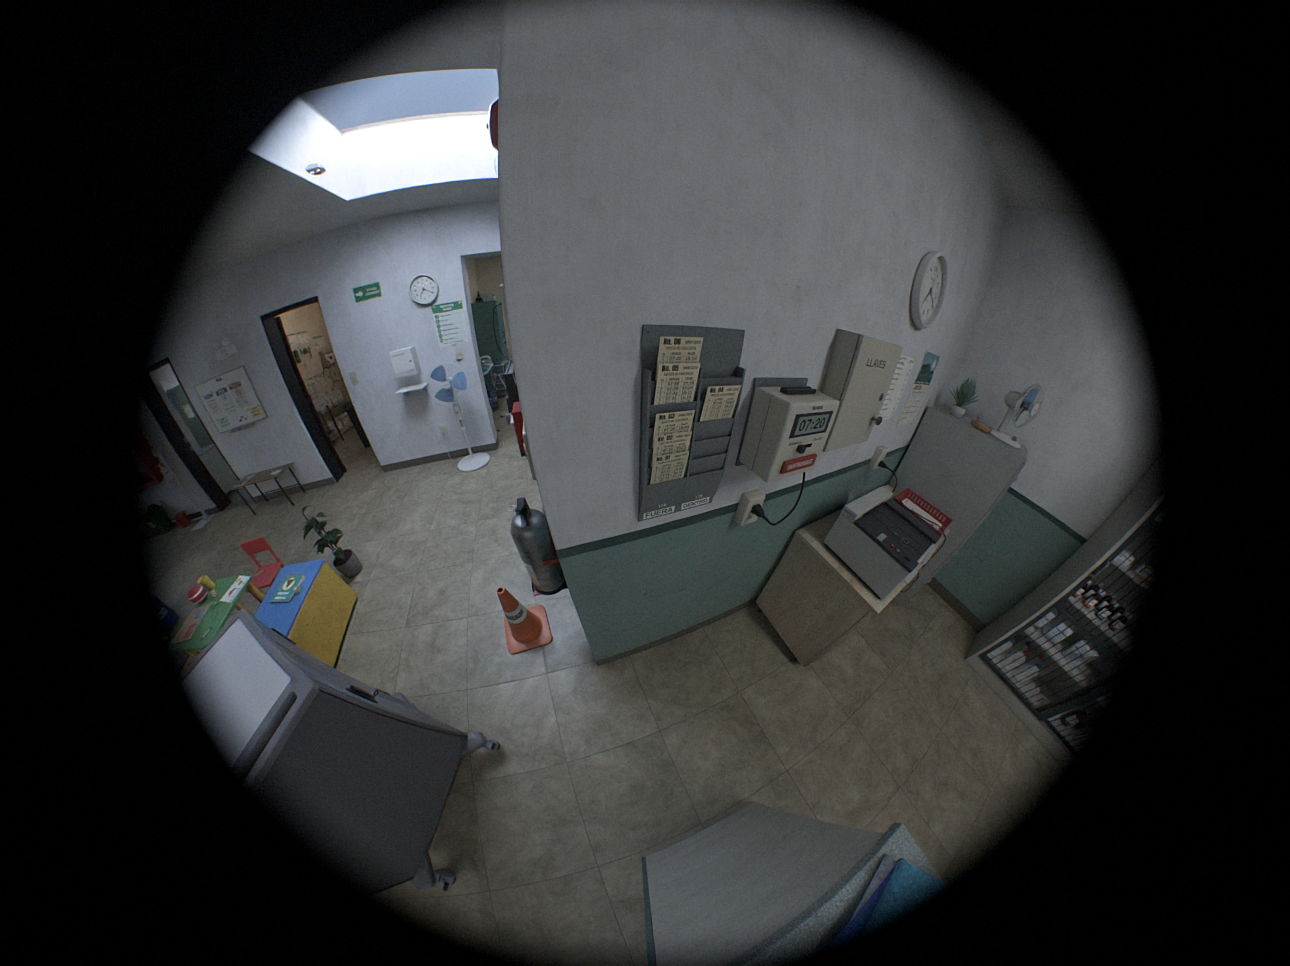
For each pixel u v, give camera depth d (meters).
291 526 1.640
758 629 1.430
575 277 0.355
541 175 0.251
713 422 0.582
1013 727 0.566
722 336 0.499
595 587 0.809
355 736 0.330
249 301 0.983
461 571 1.645
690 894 0.266
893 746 0.756
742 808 0.666
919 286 0.595
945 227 0.520
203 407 1.026
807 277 0.488
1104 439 0.451
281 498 1.934
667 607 1.093
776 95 0.235
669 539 0.809
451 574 1.611
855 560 0.904
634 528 0.720
